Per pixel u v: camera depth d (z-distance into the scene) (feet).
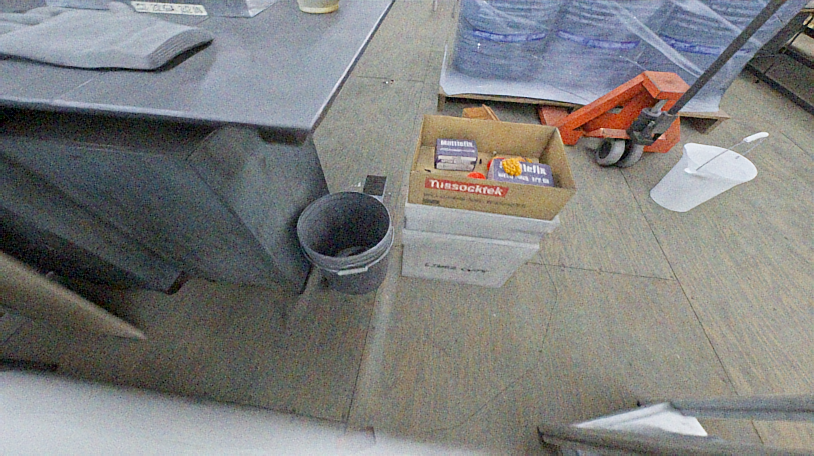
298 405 2.806
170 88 0.687
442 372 3.017
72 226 2.285
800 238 4.263
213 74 0.739
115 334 3.137
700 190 4.122
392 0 1.230
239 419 2.725
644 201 4.703
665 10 4.586
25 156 1.755
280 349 3.134
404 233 2.781
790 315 3.490
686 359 3.143
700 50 4.893
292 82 0.719
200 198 1.887
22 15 0.828
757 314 3.490
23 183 1.971
